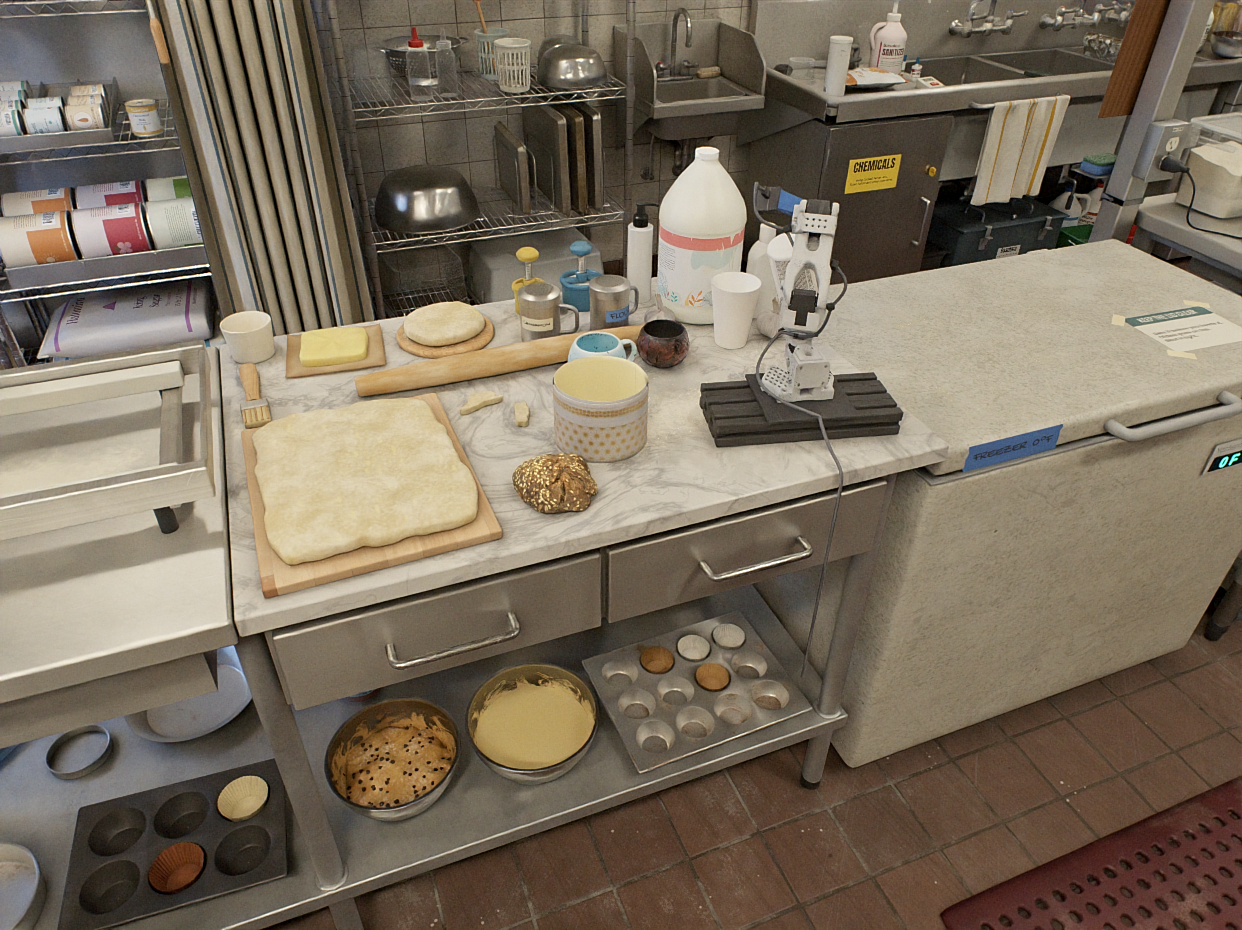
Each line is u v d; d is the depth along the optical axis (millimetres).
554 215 3490
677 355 1442
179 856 1431
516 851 1731
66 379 1266
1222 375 1543
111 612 1007
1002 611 1692
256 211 2419
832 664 1615
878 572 1578
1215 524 1815
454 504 1112
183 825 1496
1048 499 1532
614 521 1148
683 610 1918
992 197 3362
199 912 1378
